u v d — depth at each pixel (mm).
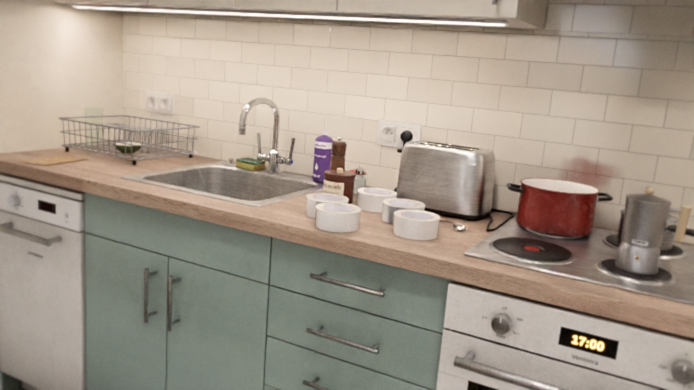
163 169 2128
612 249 1532
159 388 1908
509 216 1831
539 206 1596
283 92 2223
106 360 2010
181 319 1820
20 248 2125
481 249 1441
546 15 1769
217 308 1746
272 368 1681
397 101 2017
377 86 2044
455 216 1744
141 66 2534
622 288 1252
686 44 1608
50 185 2024
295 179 2124
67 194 1970
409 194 1802
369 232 1534
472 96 1897
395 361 1494
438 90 1946
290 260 1601
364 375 1542
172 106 2471
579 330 1233
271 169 2192
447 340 1374
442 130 1958
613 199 1746
